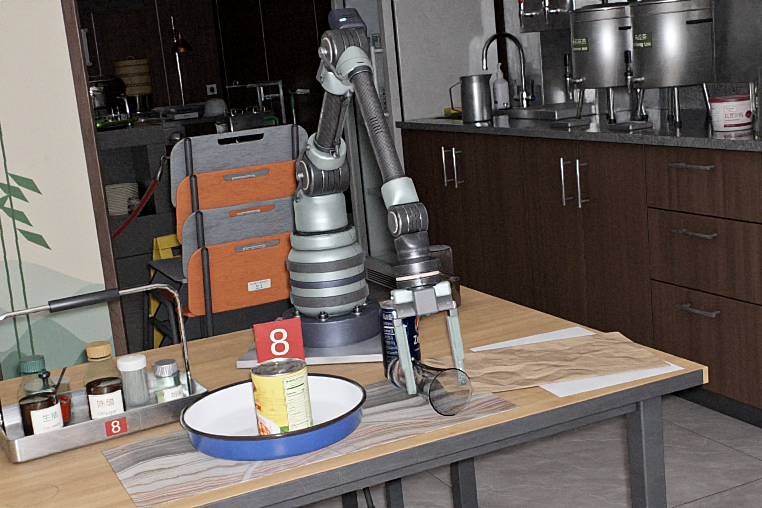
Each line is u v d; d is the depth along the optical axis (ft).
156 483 4.410
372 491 10.108
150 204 20.912
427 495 9.900
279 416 4.636
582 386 5.075
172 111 29.944
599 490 9.657
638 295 11.705
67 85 9.085
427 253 4.910
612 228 11.922
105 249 9.326
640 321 11.752
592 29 12.567
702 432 10.756
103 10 29.093
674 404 11.594
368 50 5.284
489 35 16.942
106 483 4.473
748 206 9.979
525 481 9.997
